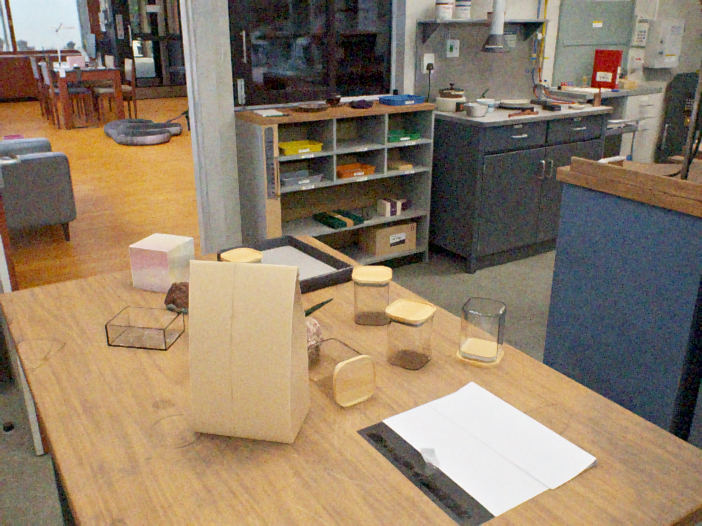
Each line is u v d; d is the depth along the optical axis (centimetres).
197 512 84.5
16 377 244.6
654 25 499.4
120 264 407.6
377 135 372.0
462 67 416.5
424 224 404.7
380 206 392.4
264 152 328.9
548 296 363.4
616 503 86.2
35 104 1102.9
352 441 98.5
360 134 386.4
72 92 865.7
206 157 343.1
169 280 148.4
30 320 136.8
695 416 210.4
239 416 97.2
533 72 447.1
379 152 373.6
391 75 402.8
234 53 341.3
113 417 104.2
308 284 149.6
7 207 417.1
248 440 98.7
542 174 397.2
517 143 382.1
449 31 401.8
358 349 125.4
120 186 588.8
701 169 233.8
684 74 524.4
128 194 563.2
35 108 1057.8
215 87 334.5
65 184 432.0
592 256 231.4
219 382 95.6
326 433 100.4
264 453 95.8
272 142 329.4
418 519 83.4
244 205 357.9
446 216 402.5
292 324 98.8
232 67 347.1
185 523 82.7
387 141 374.7
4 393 269.9
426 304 120.4
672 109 534.0
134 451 96.2
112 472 91.8
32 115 986.9
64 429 101.2
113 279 157.8
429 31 387.2
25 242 445.9
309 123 367.1
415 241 405.7
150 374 116.6
